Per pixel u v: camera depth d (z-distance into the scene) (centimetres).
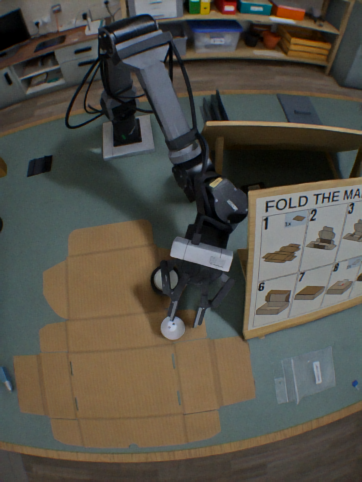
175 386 54.5
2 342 57.5
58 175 73.1
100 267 63.5
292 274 48.2
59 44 149.2
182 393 53.9
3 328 58.8
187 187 48.2
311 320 56.6
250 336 55.5
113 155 72.6
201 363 56.1
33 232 67.3
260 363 55.9
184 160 45.7
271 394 53.4
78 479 101.8
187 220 67.4
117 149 73.2
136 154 73.9
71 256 64.6
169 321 54.5
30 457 104.7
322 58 185.2
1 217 69.2
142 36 34.2
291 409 51.8
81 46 155.9
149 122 76.4
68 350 57.1
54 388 53.9
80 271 63.3
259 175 71.5
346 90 191.8
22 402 52.3
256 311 52.8
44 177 73.1
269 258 44.9
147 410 52.7
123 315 59.8
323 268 48.9
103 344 57.6
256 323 55.3
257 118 78.9
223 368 55.6
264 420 51.3
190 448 49.7
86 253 64.8
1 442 48.1
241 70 195.0
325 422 49.9
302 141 56.9
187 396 53.7
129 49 34.2
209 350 57.0
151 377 55.2
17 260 64.8
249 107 80.7
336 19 153.0
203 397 53.5
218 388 54.1
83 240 65.9
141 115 79.8
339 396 51.9
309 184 37.8
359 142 51.1
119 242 65.5
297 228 42.1
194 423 51.5
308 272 48.7
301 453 105.3
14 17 123.1
